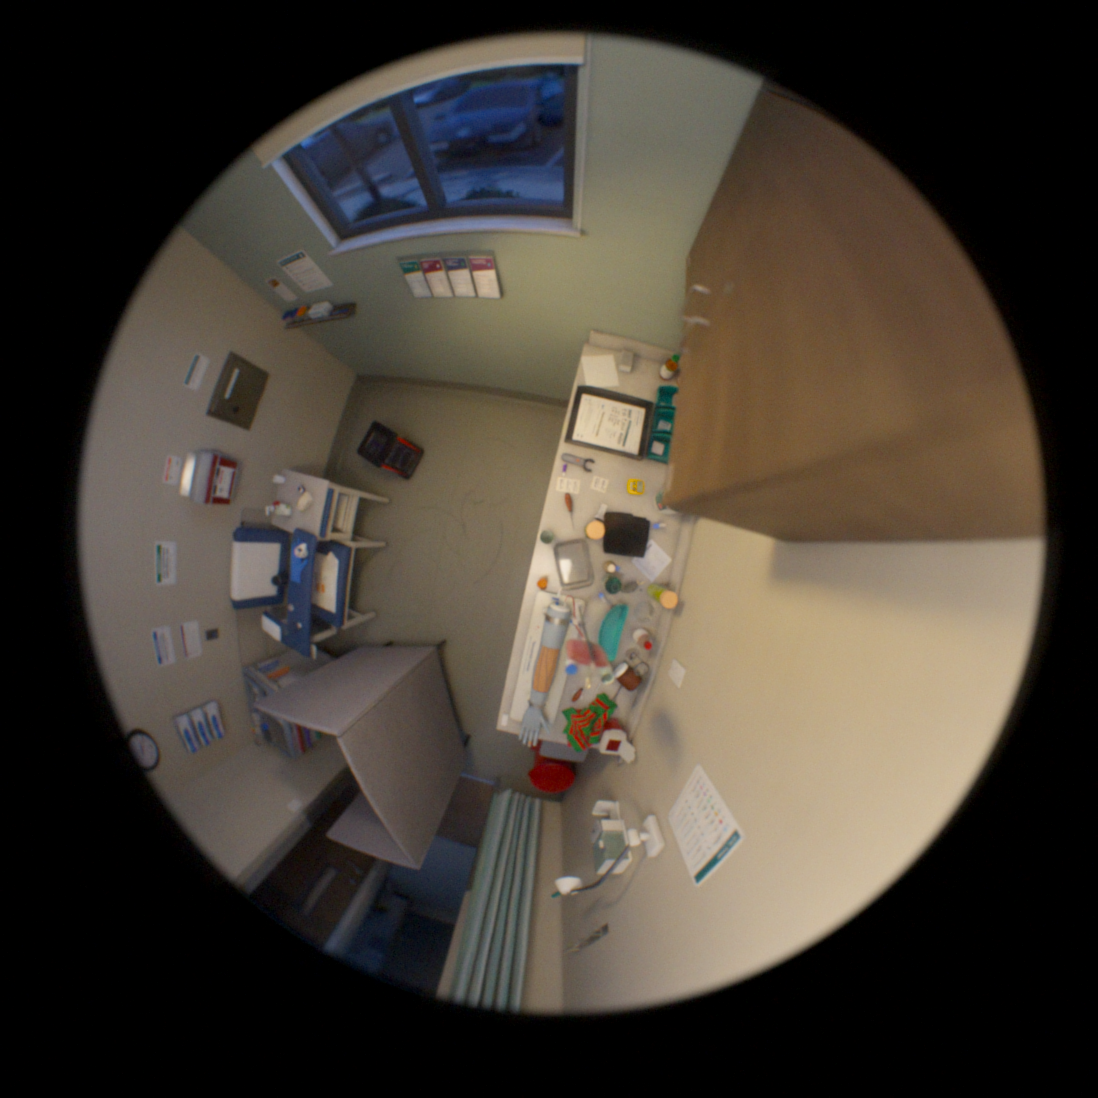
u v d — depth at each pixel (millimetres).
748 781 403
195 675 686
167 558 588
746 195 225
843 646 331
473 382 1973
